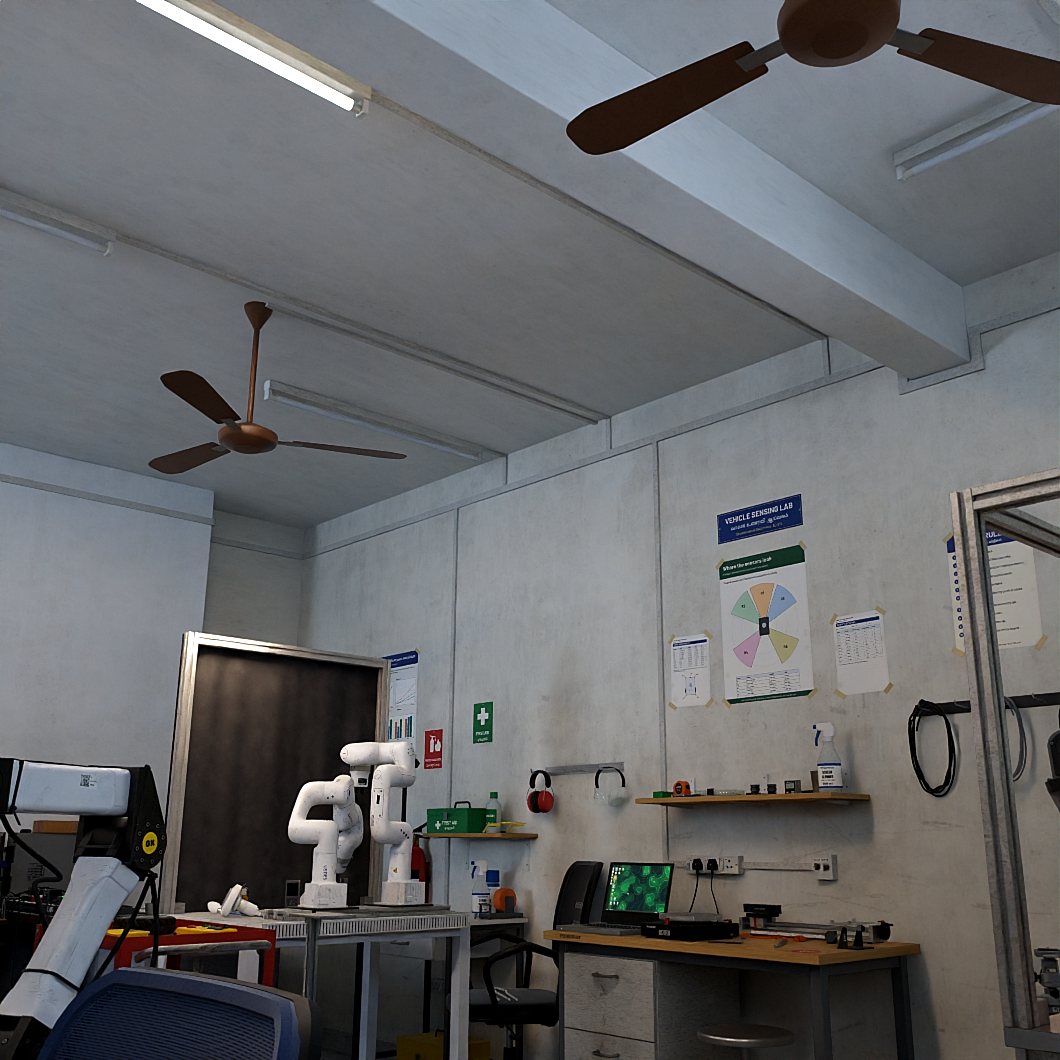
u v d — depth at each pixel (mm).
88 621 5846
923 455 4060
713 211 3053
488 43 2525
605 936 3940
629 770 4817
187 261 3910
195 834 4054
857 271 3534
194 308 4276
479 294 4153
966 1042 3552
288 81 2998
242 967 3451
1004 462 3827
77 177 3437
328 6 2314
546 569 5460
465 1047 3937
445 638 5952
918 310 3782
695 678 4643
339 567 6876
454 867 5544
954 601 3864
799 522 4405
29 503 5758
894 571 4058
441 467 6065
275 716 4373
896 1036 3627
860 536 4191
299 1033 833
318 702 4528
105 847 1354
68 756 5642
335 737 4551
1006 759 1786
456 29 2461
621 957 3939
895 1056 3713
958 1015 3586
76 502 5928
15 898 5013
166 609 6154
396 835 3947
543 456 5640
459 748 5691
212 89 3031
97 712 5785
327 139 3244
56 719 5637
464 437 5615
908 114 3116
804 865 4085
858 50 2029
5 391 5078
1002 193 3489
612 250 3839
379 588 6507
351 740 4601
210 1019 956
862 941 3550
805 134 3206
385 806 3930
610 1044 3878
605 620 5096
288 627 7057
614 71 2841
